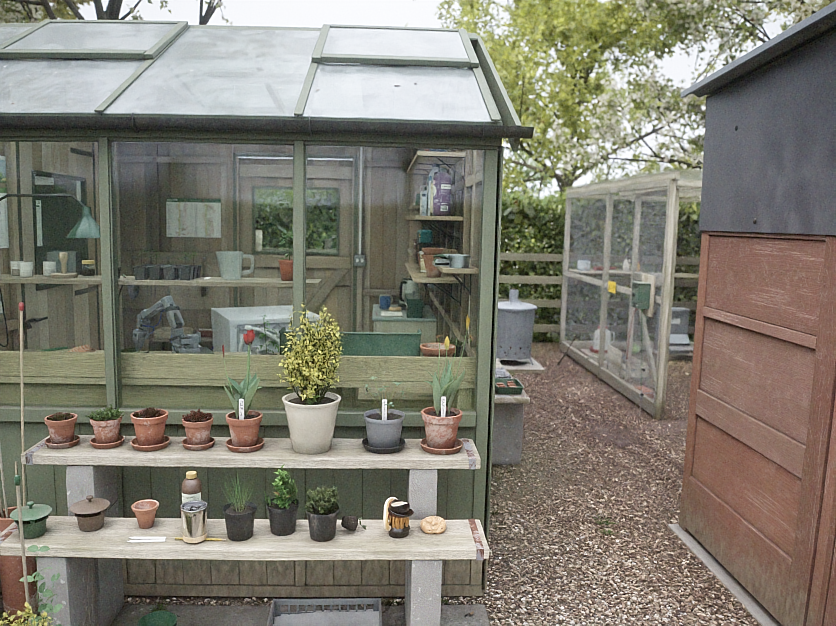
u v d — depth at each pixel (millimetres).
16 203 3108
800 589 2385
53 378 2627
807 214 2387
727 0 8948
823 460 2287
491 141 2507
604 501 3758
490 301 2599
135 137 2452
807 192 2388
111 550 2099
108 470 2457
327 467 2355
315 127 2396
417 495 2391
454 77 3027
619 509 3656
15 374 2617
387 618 2582
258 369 2666
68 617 2126
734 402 2931
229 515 2149
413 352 2828
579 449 4613
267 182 5238
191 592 2686
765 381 2692
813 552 2328
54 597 2116
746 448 2822
